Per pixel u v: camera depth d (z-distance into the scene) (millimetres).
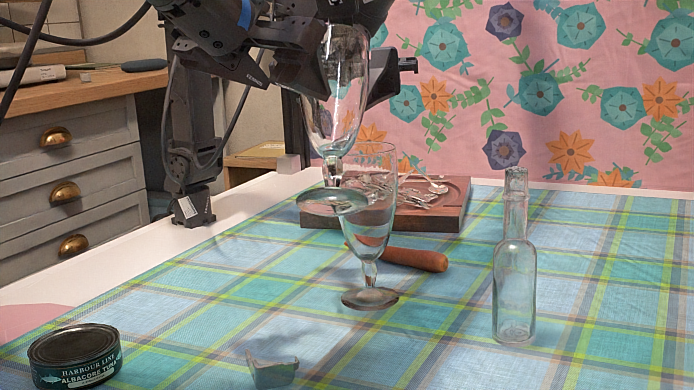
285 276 915
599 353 684
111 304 853
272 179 1433
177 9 543
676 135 1195
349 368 678
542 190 1258
